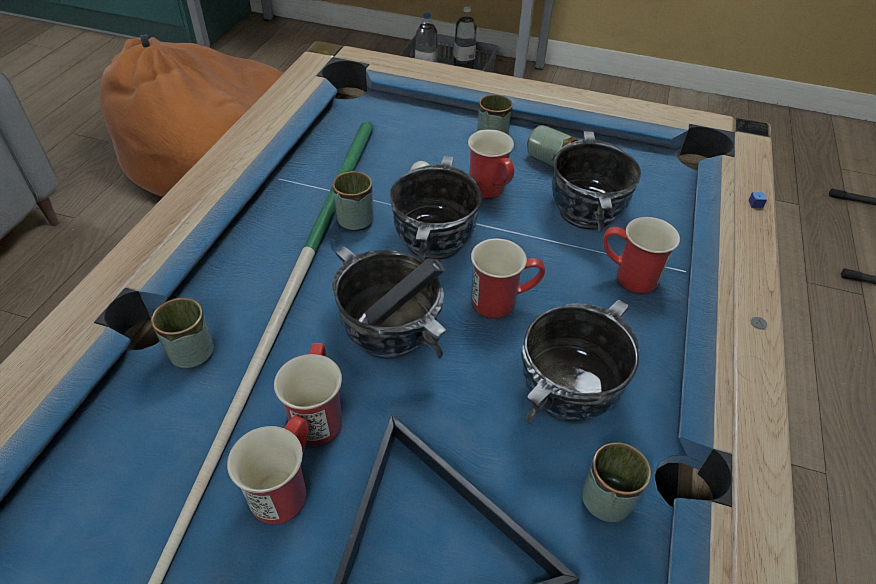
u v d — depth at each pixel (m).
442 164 1.219
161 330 0.992
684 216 1.305
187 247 1.144
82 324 1.017
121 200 2.488
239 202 1.234
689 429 0.924
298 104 1.467
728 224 1.227
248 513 0.861
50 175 2.230
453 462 0.920
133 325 1.109
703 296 1.101
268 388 0.996
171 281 1.090
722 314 1.071
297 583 0.802
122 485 0.882
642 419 0.978
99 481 0.885
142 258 1.119
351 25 3.501
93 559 0.815
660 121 1.464
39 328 1.009
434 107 1.554
